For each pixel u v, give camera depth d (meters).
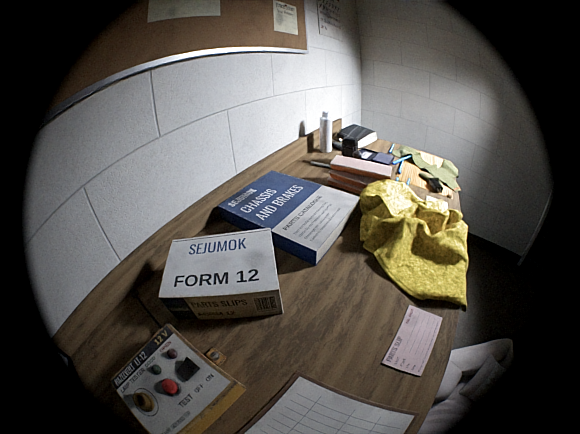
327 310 0.368
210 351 0.300
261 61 0.546
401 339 0.299
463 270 0.383
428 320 0.315
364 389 0.241
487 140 0.947
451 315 0.310
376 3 0.798
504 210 1.064
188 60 0.360
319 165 0.791
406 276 0.401
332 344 0.315
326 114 0.799
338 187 0.679
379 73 1.195
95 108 0.228
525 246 0.974
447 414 0.424
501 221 1.119
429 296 0.343
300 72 0.723
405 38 0.901
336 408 0.218
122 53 0.204
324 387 0.252
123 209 0.366
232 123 0.561
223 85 0.480
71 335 0.212
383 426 0.172
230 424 0.197
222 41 0.386
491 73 0.623
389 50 1.035
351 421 0.194
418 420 0.162
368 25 0.975
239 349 0.313
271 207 0.540
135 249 0.399
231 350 0.310
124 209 0.368
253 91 0.576
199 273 0.348
